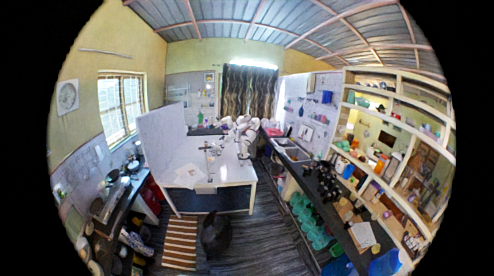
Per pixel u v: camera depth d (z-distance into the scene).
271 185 2.343
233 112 3.136
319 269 0.712
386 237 0.331
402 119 1.851
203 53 2.271
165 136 1.358
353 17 0.556
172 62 2.138
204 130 2.786
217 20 1.374
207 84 2.683
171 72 2.260
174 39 1.746
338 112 1.294
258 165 2.994
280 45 2.536
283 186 2.002
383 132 2.934
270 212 1.729
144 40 0.947
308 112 2.011
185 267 0.716
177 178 1.156
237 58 2.542
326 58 2.624
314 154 1.913
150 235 0.927
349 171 1.173
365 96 3.686
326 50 2.074
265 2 0.906
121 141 1.099
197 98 2.779
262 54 2.605
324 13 0.820
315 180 1.329
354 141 4.425
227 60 2.514
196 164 1.452
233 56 2.494
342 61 2.403
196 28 1.450
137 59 1.017
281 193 1.956
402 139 1.941
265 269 0.859
